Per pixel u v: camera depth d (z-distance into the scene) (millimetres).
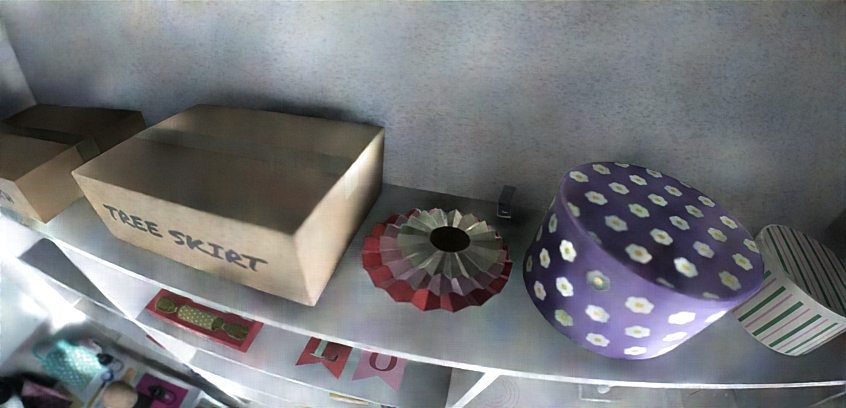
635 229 352
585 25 408
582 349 388
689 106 443
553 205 432
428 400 608
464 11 433
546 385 643
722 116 436
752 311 393
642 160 527
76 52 590
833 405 348
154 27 524
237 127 515
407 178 662
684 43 384
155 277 422
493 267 471
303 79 557
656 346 339
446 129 572
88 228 480
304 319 403
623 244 328
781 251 388
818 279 334
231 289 426
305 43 510
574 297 372
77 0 495
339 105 580
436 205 629
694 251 324
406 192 656
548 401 610
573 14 402
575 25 412
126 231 438
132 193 355
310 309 417
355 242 530
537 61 461
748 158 466
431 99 540
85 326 1038
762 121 418
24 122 593
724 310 283
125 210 392
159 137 472
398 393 618
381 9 453
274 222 334
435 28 459
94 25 534
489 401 611
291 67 544
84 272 525
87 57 596
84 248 442
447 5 432
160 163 410
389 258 475
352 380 633
